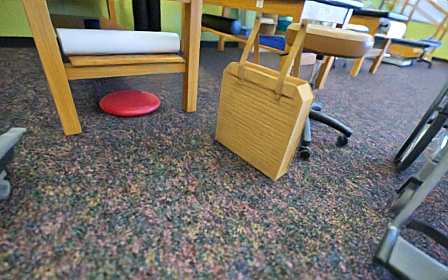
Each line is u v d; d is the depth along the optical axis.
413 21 5.915
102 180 0.772
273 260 0.600
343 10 1.698
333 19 1.678
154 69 1.083
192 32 1.073
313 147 1.149
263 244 0.637
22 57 1.819
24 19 1.986
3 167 0.614
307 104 0.728
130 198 0.720
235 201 0.765
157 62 1.074
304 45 0.920
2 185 0.646
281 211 0.752
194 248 0.602
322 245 0.659
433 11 5.589
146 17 2.293
